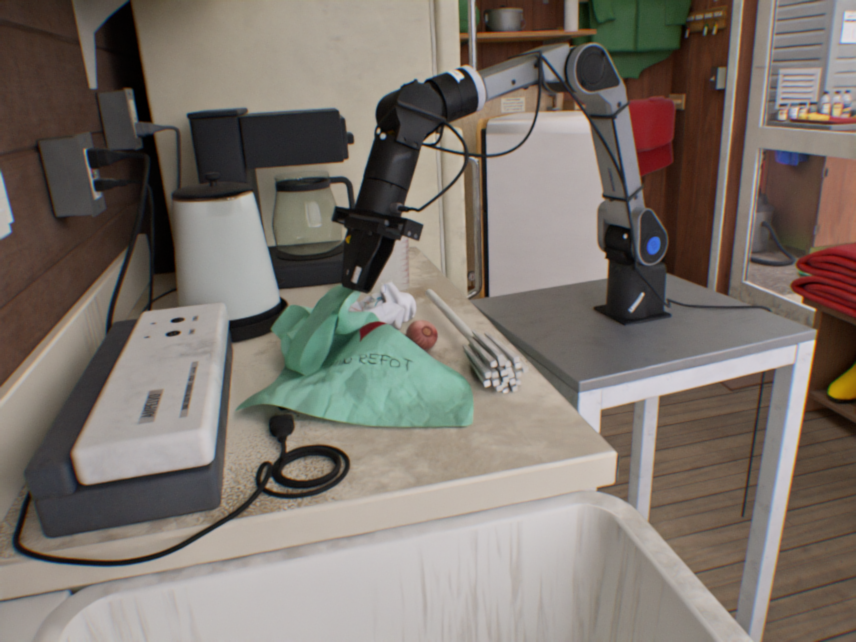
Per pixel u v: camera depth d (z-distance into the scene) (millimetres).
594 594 634
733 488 2001
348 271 766
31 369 667
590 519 614
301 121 1103
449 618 613
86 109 1056
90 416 578
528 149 2524
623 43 3215
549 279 2668
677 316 1012
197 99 1279
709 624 469
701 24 3192
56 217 854
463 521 598
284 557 563
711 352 876
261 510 561
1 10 743
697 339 921
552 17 3259
